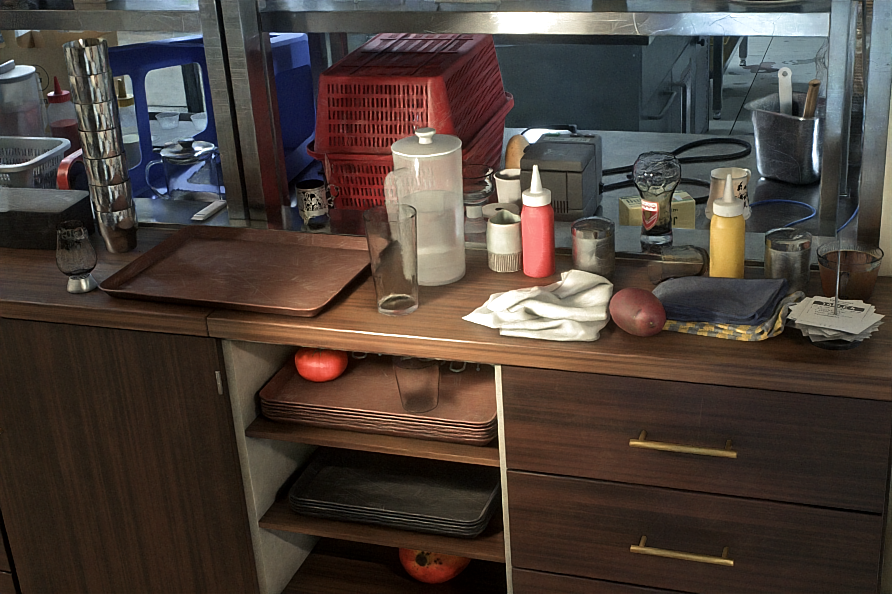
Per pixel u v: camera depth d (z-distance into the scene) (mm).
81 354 2137
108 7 2459
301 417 2089
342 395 2134
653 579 1951
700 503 1869
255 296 2061
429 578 2245
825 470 1782
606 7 2158
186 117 3276
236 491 2151
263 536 2217
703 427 1816
